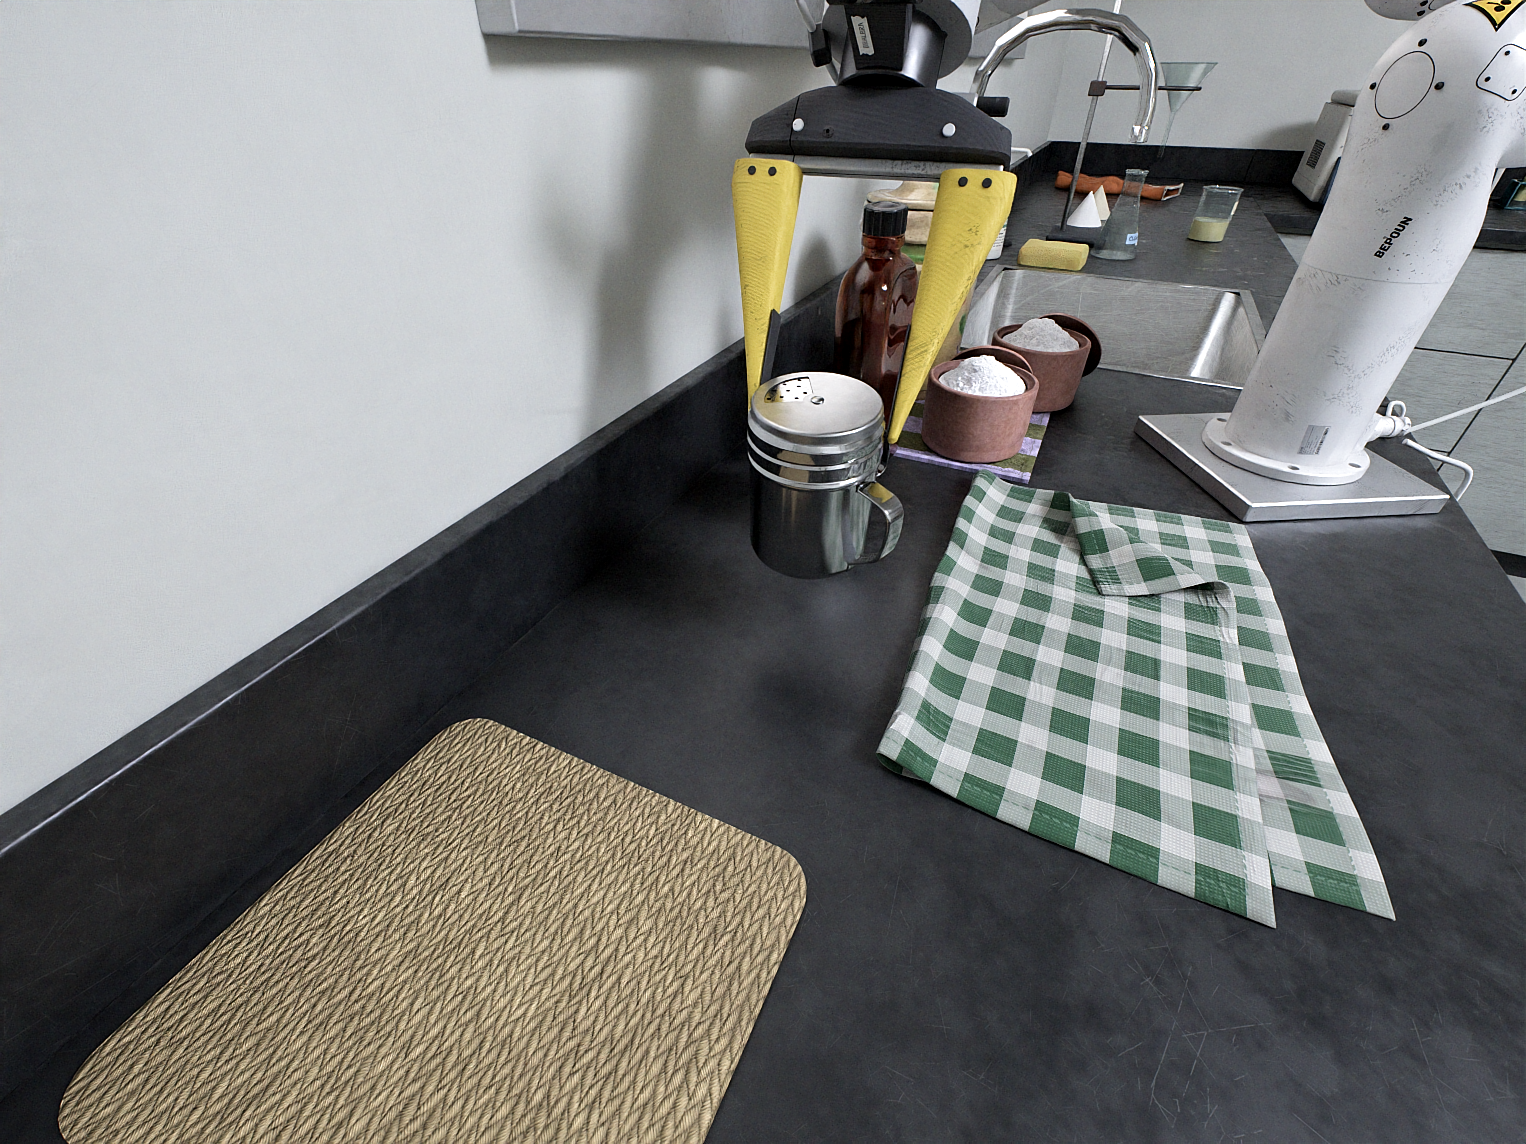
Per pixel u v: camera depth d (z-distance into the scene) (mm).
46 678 233
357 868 303
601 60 388
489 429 385
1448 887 302
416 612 346
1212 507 561
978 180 318
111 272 220
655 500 533
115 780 242
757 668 409
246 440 271
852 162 339
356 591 325
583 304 428
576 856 308
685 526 535
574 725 374
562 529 436
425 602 349
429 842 313
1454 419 1781
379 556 341
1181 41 2027
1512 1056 250
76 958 246
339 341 294
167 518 253
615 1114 232
